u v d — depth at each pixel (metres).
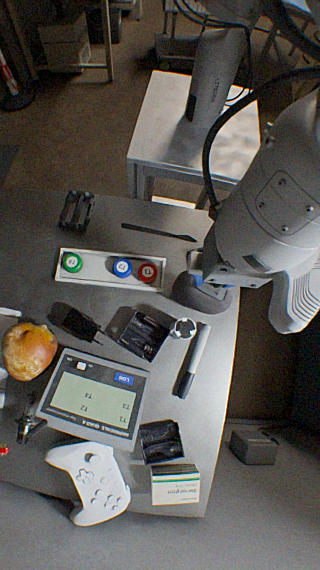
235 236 0.151
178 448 0.355
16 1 1.023
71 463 0.323
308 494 0.431
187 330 0.352
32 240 0.444
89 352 0.404
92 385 0.347
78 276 0.426
